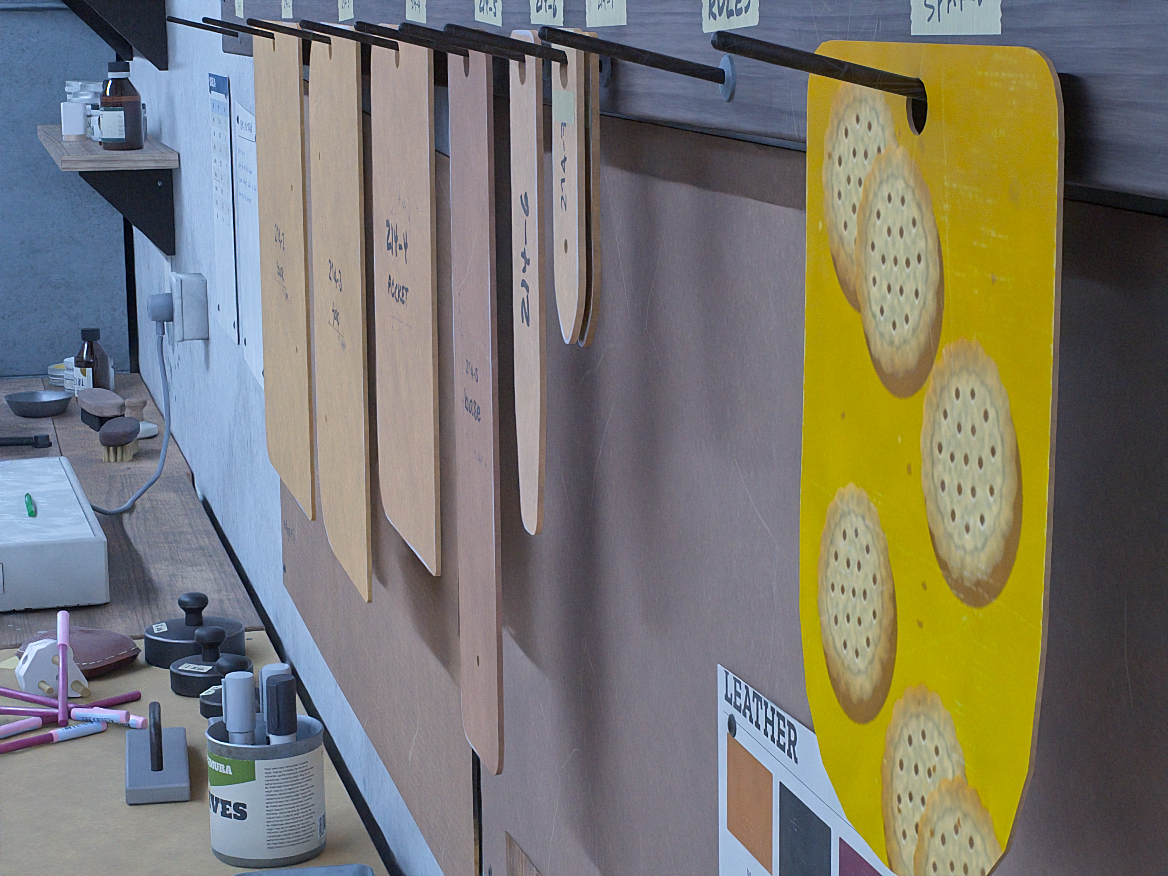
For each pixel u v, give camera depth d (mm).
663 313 1066
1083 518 673
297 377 1846
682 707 1071
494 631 1187
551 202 1256
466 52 1177
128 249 4540
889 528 666
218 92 2828
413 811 1768
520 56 1062
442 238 1544
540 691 1338
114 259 4363
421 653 1696
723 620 1004
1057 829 701
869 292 675
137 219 3501
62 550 2557
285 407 1926
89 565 2567
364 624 1947
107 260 4360
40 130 4079
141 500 3141
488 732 1214
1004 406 591
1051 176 560
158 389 4008
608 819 1209
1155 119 530
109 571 2748
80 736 2123
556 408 1268
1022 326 579
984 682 607
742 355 959
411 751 1761
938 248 626
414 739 1745
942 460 629
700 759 1048
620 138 1120
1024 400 579
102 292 4367
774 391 923
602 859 1225
